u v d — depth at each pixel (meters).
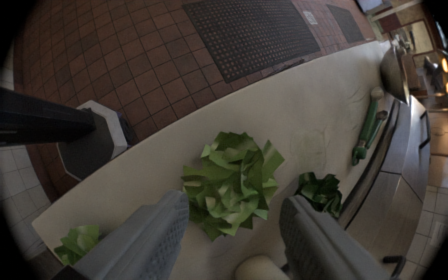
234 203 0.108
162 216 0.054
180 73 0.998
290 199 0.075
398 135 0.282
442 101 0.489
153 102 0.945
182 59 0.997
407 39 3.628
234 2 1.111
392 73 0.282
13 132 0.139
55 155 0.665
